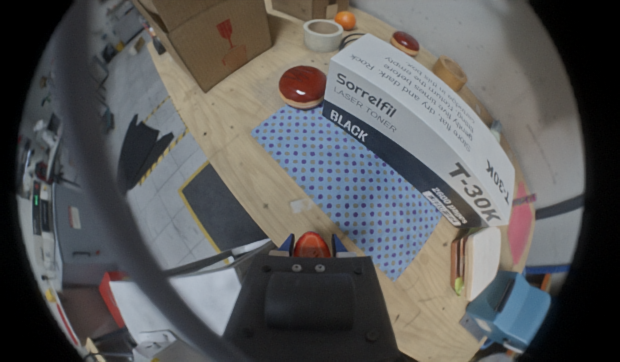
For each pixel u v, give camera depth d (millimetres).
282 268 103
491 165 136
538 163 175
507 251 200
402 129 185
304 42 344
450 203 204
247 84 319
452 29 247
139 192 1161
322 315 61
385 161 265
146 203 1135
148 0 156
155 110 1395
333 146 278
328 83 212
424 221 242
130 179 1176
